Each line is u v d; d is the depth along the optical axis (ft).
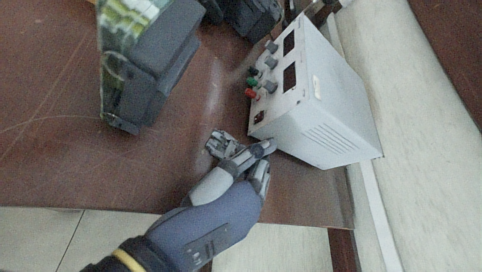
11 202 0.468
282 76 0.898
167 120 0.766
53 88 0.579
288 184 1.098
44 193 0.498
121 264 0.360
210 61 1.029
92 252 2.512
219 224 0.469
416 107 1.403
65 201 0.514
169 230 0.424
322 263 1.629
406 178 1.328
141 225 2.918
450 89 1.292
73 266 2.385
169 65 0.411
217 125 0.916
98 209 0.557
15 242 2.205
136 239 0.405
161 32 0.370
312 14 2.499
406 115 1.437
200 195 0.482
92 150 0.583
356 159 1.100
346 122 0.844
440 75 1.355
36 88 0.557
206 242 0.452
